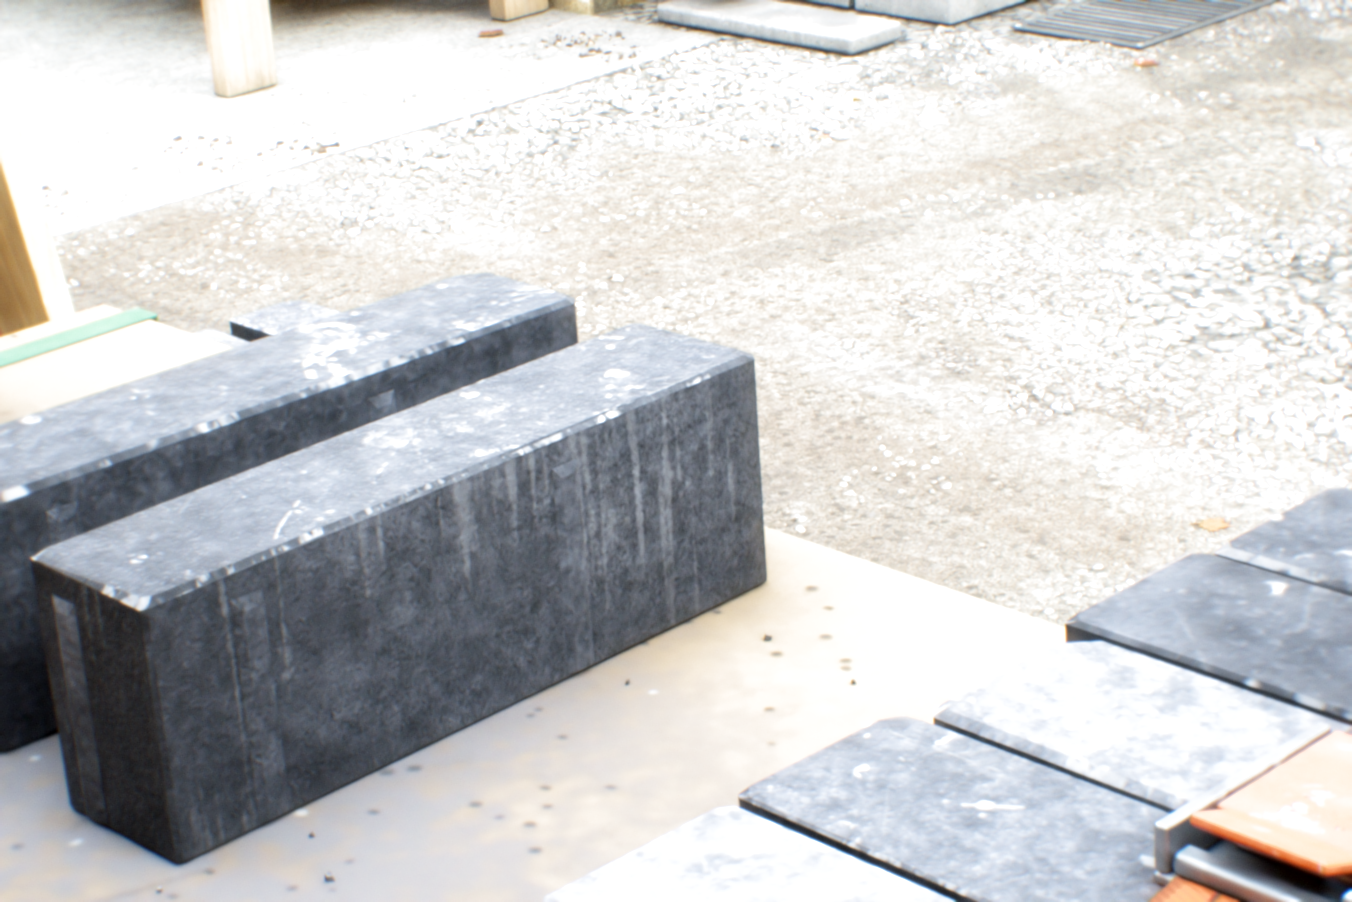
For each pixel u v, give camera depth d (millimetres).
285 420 925
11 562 868
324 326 985
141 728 801
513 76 4124
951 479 2636
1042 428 2738
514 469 867
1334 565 751
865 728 684
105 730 817
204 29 4546
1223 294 3067
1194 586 745
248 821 824
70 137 3986
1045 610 2363
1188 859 602
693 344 943
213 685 804
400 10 4577
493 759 859
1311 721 673
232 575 800
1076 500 2571
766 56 4148
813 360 2953
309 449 879
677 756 853
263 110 4052
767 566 976
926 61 4054
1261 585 743
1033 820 638
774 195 3498
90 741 823
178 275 3365
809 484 2647
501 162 3716
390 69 4222
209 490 853
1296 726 671
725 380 924
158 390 937
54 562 811
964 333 2997
